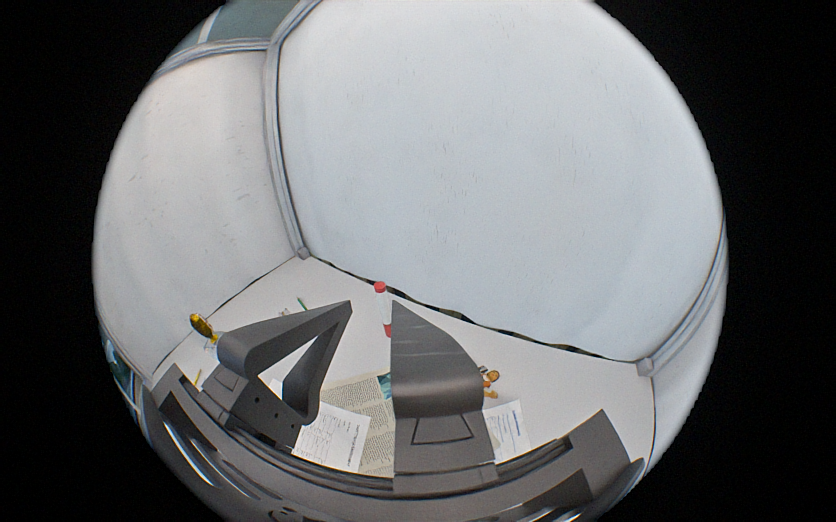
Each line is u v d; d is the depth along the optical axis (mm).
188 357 132
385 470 100
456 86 132
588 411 97
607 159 77
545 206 157
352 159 276
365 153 258
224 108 141
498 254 225
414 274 340
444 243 271
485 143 165
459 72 117
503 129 139
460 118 158
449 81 130
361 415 169
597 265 138
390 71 147
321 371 61
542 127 109
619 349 132
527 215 174
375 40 111
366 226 354
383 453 122
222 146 206
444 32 77
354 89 187
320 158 303
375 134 228
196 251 229
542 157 129
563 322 205
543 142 119
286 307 352
